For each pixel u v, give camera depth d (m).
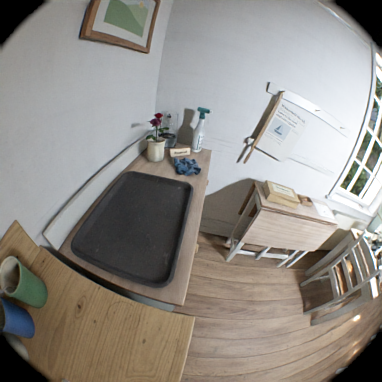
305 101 0.633
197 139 0.846
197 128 0.822
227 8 0.382
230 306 0.929
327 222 0.781
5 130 0.109
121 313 0.209
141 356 0.143
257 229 0.899
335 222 0.772
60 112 0.256
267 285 1.081
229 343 0.669
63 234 0.324
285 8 0.250
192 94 0.798
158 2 0.278
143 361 0.135
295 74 0.562
